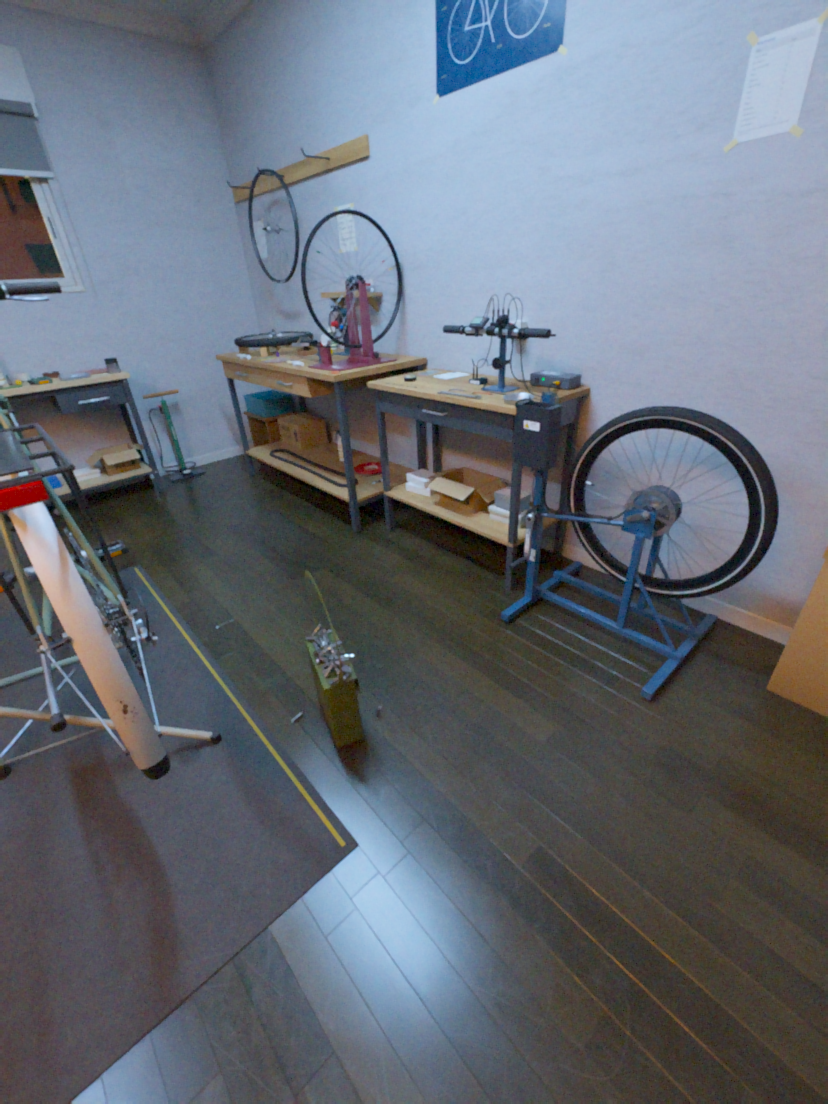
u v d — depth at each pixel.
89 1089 0.835
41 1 2.438
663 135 1.430
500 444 2.346
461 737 1.430
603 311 1.748
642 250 1.582
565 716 1.477
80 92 2.656
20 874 1.151
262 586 2.211
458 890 1.075
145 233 3.064
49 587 0.661
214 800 1.292
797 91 1.198
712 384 1.575
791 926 0.985
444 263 2.196
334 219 2.636
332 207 2.613
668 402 1.697
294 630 1.916
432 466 2.792
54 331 2.933
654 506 1.501
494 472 2.445
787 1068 0.813
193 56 2.922
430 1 1.800
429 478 2.421
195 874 1.130
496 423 1.779
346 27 2.119
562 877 1.087
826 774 1.268
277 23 2.415
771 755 1.325
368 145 2.262
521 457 1.627
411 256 2.326
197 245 3.277
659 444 1.775
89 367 3.111
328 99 2.350
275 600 2.107
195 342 3.477
